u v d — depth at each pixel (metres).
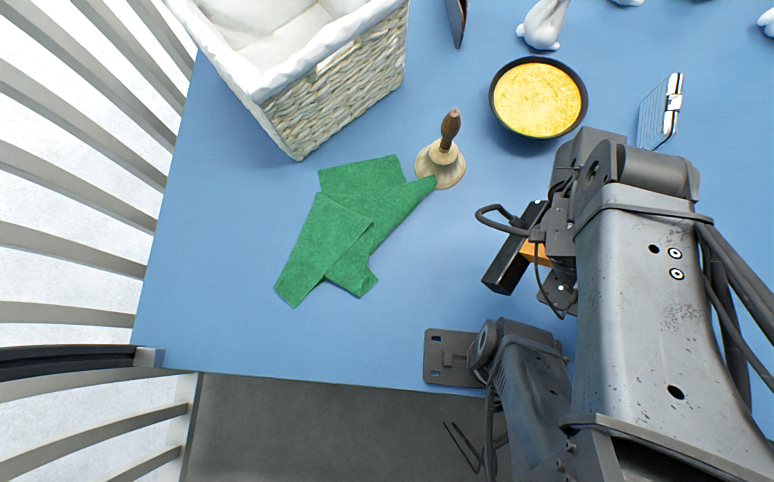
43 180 0.657
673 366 0.209
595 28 0.721
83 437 0.781
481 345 0.486
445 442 1.203
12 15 0.641
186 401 1.158
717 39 0.699
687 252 0.252
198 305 0.627
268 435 1.234
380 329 0.602
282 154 0.689
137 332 0.621
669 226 0.261
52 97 0.665
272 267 0.637
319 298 0.620
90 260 0.757
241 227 0.657
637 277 0.241
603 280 0.243
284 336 0.607
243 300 0.625
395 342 0.596
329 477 1.195
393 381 0.582
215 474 1.213
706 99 0.672
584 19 0.727
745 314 0.583
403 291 0.615
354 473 1.194
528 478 0.236
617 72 0.695
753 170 0.637
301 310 0.616
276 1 0.688
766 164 0.638
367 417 1.232
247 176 0.681
